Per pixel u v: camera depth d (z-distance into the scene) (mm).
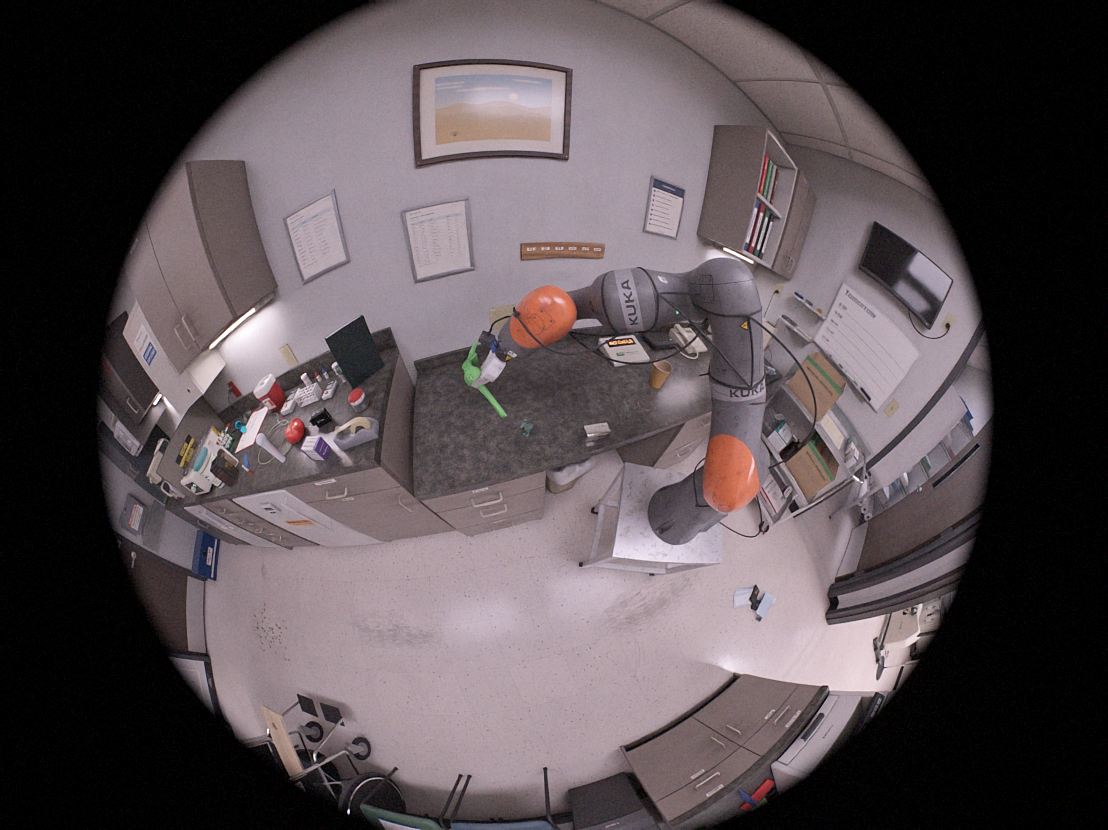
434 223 578
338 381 733
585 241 813
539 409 877
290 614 518
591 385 969
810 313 796
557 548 1188
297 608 580
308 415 607
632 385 979
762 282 1100
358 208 406
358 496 623
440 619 852
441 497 688
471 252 714
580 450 766
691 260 985
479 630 840
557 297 427
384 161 320
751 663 465
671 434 1027
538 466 725
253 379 550
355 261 546
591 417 857
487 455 744
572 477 1140
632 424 839
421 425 813
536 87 234
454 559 1106
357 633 650
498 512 861
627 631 835
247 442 473
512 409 874
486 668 685
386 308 745
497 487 748
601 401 911
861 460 528
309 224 335
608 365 1063
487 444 772
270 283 359
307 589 713
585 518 1309
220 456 285
